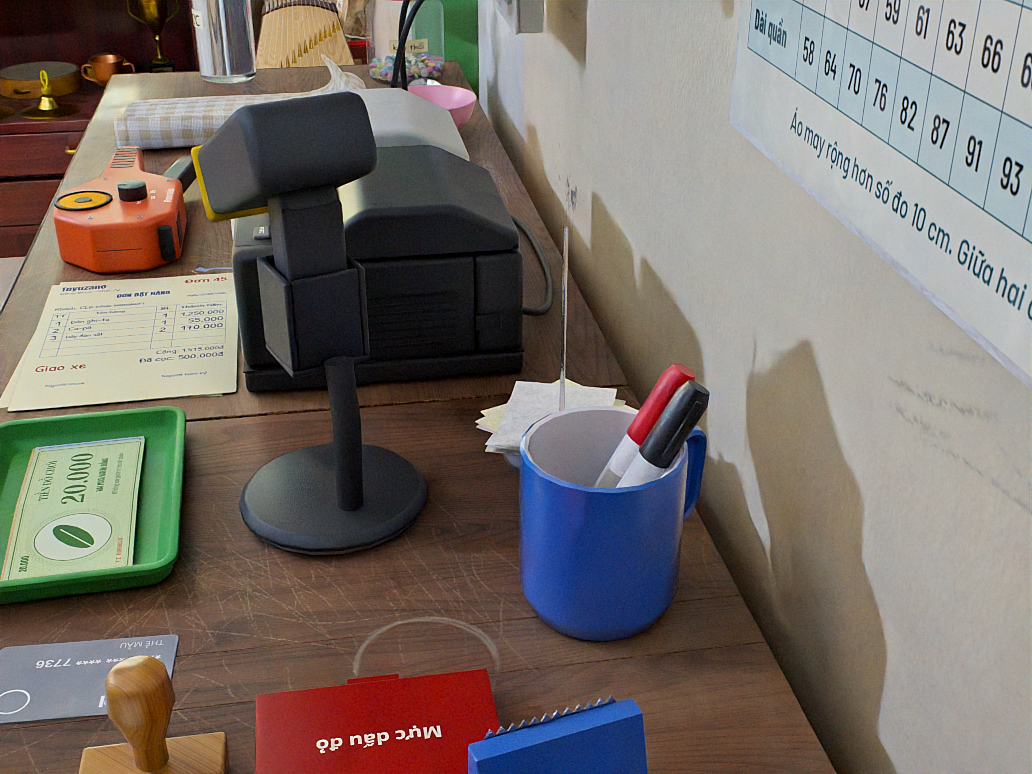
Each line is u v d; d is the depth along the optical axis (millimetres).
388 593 645
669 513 584
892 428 544
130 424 781
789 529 680
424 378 848
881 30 429
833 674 634
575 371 866
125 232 1001
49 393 833
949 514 499
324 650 605
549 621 613
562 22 1164
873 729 590
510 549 679
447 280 815
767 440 703
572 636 611
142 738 498
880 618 572
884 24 426
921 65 403
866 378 567
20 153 2871
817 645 653
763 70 542
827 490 622
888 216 435
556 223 1273
